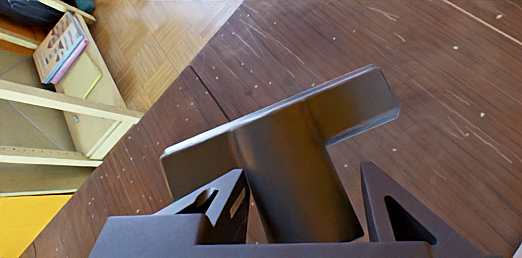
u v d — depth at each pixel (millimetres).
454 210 196
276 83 279
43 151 1212
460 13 225
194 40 1405
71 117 1463
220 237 100
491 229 185
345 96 161
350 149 234
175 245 85
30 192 1135
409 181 211
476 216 190
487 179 192
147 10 1620
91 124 1381
